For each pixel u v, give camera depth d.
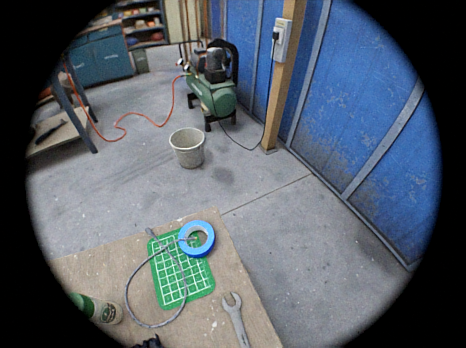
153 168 1.506
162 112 2.108
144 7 3.850
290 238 1.133
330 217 1.236
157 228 0.642
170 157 1.599
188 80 1.920
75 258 0.546
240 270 0.557
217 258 0.580
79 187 1.346
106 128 1.887
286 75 1.183
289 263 1.029
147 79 2.813
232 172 1.497
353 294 0.902
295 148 1.566
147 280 0.524
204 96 1.643
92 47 2.228
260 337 0.435
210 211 0.695
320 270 1.000
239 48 1.754
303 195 1.358
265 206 1.287
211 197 1.327
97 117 2.043
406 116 0.736
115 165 1.518
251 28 1.481
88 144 1.518
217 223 0.663
